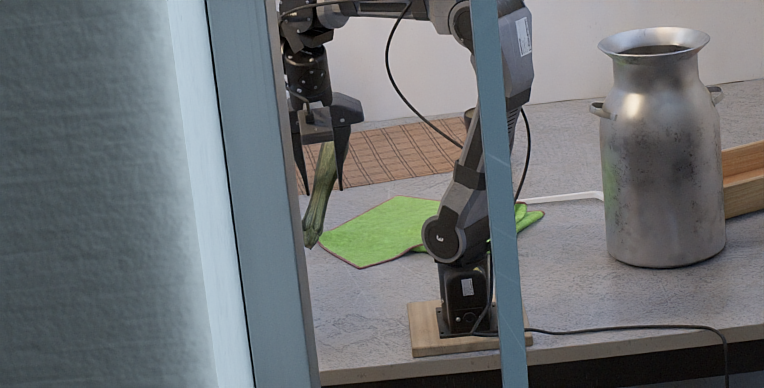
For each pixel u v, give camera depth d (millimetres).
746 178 2514
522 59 1983
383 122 3102
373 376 2050
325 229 2563
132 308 580
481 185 2032
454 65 3093
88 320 582
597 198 2547
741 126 2806
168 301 579
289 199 699
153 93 564
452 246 2058
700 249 2222
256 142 694
